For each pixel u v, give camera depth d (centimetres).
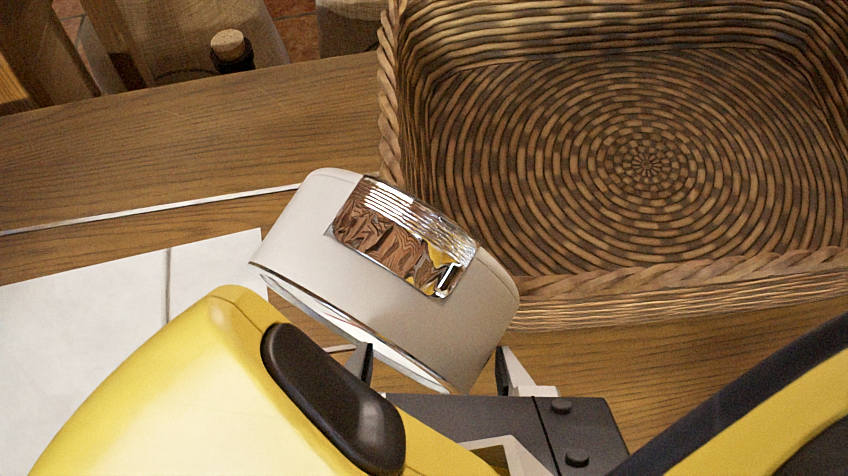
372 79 57.2
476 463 13.2
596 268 45.8
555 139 51.8
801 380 5.2
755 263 36.2
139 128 56.1
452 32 54.1
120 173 53.6
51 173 54.2
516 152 51.4
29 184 53.7
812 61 53.1
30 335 46.3
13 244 50.6
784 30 54.2
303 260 24.8
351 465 10.8
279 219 27.5
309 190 26.8
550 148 51.4
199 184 52.5
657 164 50.1
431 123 53.4
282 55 132.1
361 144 53.5
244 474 10.9
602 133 51.9
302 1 168.3
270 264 25.5
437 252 24.6
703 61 55.4
